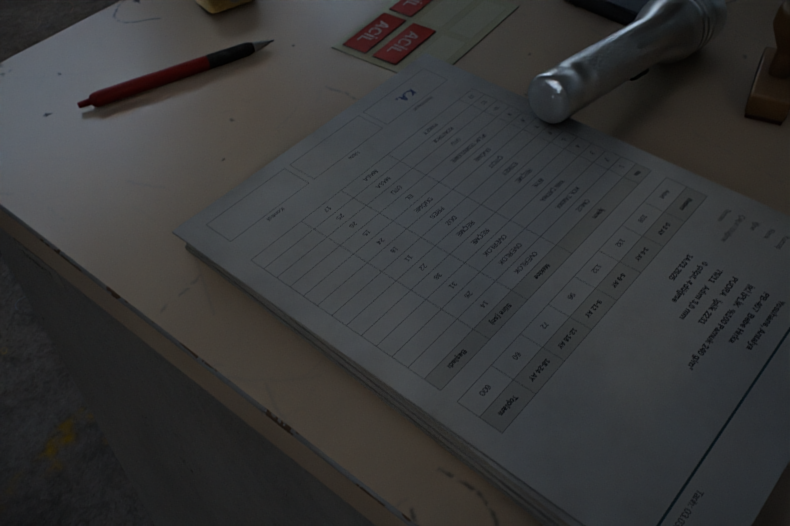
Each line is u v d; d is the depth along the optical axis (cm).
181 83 54.8
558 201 42.9
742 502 31.3
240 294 41.8
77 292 53.3
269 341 39.7
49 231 45.5
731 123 49.8
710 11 51.6
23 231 46.7
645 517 31.0
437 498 33.8
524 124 47.4
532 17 58.8
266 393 37.7
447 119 47.9
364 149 46.3
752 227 41.1
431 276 39.6
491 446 33.3
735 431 33.3
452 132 47.1
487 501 33.7
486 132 47.0
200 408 50.2
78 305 55.3
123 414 68.1
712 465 32.3
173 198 47.0
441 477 34.5
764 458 32.5
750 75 53.1
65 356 69.9
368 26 58.4
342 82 54.2
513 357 36.2
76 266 43.7
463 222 42.1
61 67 56.6
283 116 51.9
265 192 44.2
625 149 45.5
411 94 49.7
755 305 37.7
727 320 37.2
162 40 58.5
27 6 212.4
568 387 35.0
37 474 119.9
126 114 52.7
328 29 58.7
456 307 38.3
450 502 33.7
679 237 40.8
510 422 34.0
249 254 41.1
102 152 50.1
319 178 44.8
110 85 54.9
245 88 54.1
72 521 114.7
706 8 51.4
